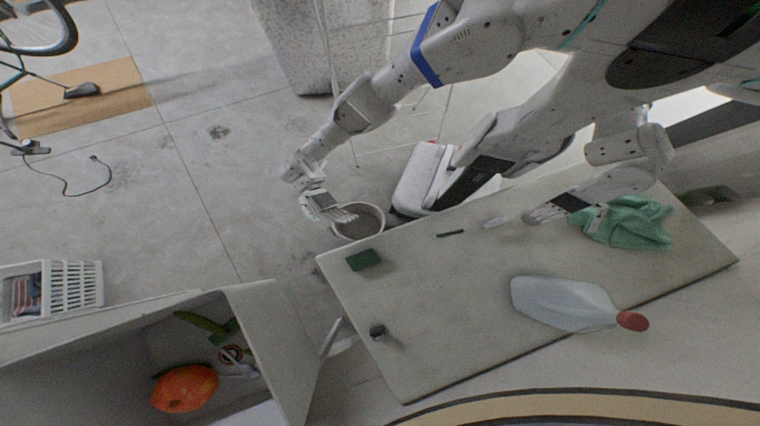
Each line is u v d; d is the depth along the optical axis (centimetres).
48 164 157.7
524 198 73.6
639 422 14.9
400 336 63.9
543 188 74.4
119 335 73.3
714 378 40.7
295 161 55.2
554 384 51.3
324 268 68.5
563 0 24.7
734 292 59.1
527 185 74.7
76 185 153.9
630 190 44.0
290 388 54.6
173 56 180.2
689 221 71.6
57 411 54.8
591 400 17.0
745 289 58.7
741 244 79.9
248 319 55.0
